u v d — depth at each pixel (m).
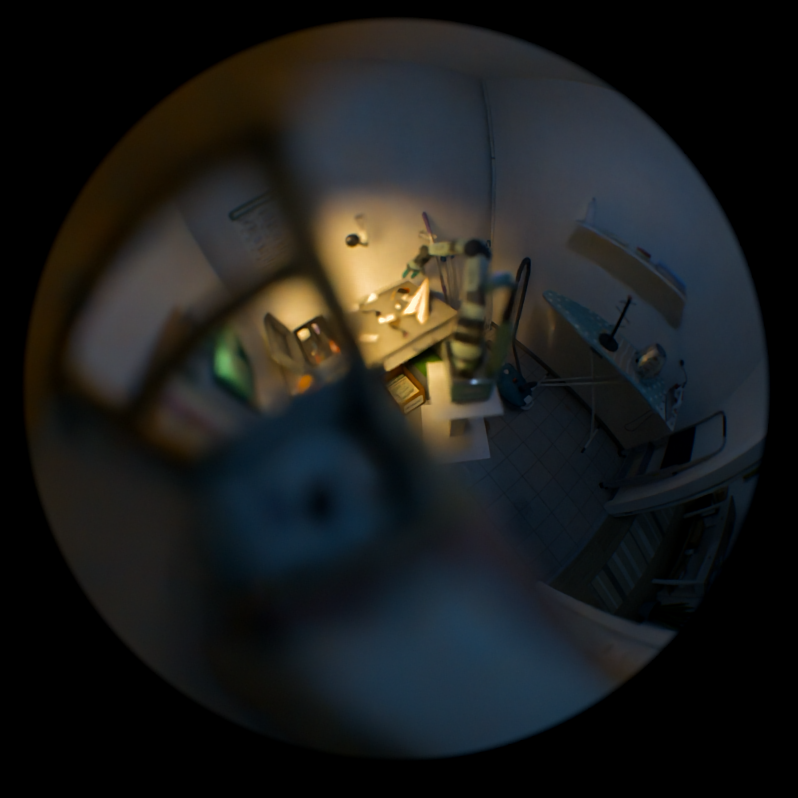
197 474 0.184
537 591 0.090
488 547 0.118
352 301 0.217
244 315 0.163
